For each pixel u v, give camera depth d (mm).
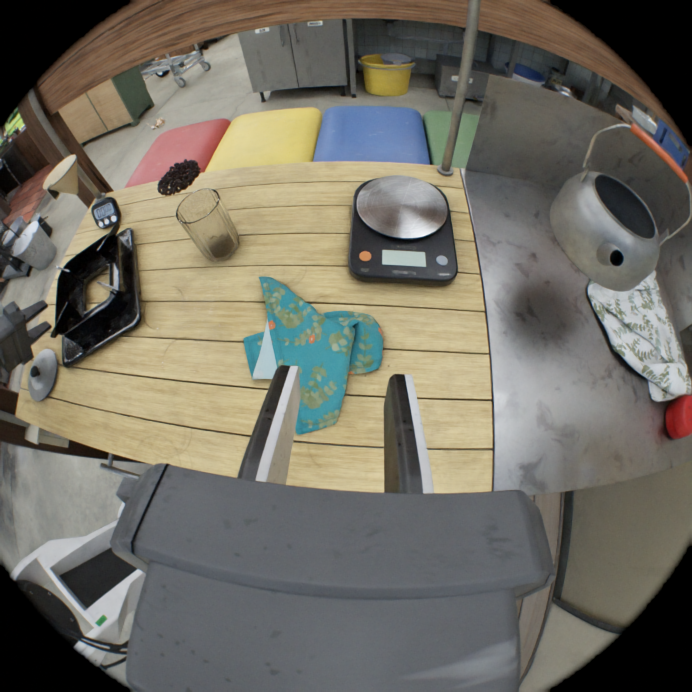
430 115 872
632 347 358
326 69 1631
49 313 469
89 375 415
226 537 56
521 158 451
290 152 817
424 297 419
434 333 400
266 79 1702
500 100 356
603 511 687
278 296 413
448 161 476
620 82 262
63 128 464
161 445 371
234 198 513
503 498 65
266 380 394
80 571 291
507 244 443
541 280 418
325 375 372
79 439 378
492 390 372
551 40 265
